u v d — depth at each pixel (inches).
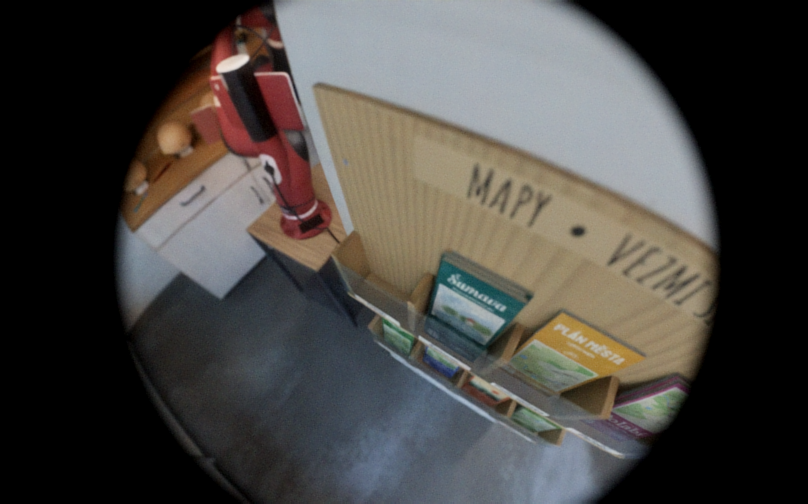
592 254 7.70
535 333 12.61
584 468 46.67
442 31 5.82
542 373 14.58
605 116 5.29
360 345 60.07
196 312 62.99
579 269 8.49
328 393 54.62
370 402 53.94
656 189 5.70
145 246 53.23
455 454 49.03
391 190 11.14
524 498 44.46
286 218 38.08
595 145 5.90
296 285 57.84
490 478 46.66
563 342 11.63
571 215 7.16
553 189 6.92
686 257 5.86
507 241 9.50
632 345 9.64
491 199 8.42
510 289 10.89
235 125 28.38
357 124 9.24
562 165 6.78
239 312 63.44
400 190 10.79
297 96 52.33
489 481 46.38
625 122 5.12
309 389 54.90
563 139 6.25
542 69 5.33
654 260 6.53
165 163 43.11
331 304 58.92
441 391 55.26
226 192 50.10
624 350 9.76
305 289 60.72
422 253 13.80
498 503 44.20
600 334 9.96
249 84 22.56
